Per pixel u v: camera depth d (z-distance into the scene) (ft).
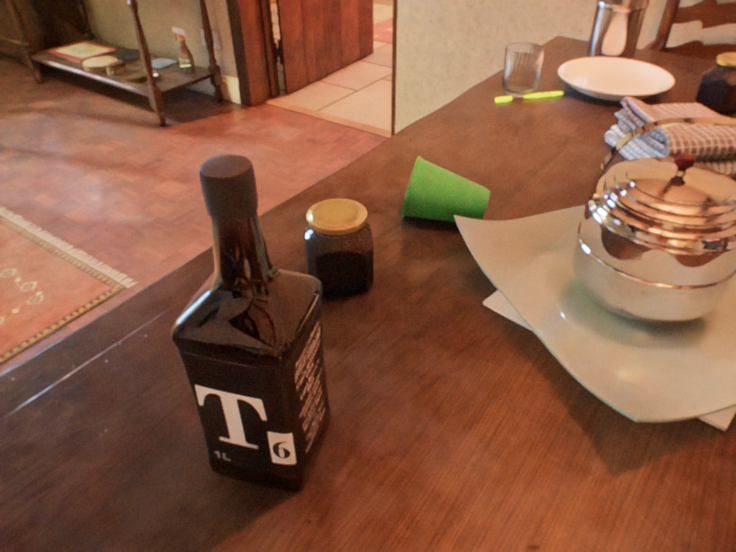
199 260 2.374
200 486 1.550
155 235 7.068
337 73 11.754
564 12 6.400
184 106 10.429
